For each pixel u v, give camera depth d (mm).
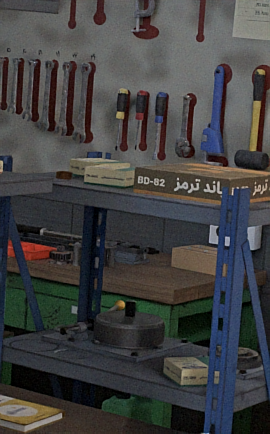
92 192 2484
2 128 4760
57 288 4020
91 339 2702
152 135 4373
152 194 2447
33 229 4576
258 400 2454
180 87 4295
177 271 4070
